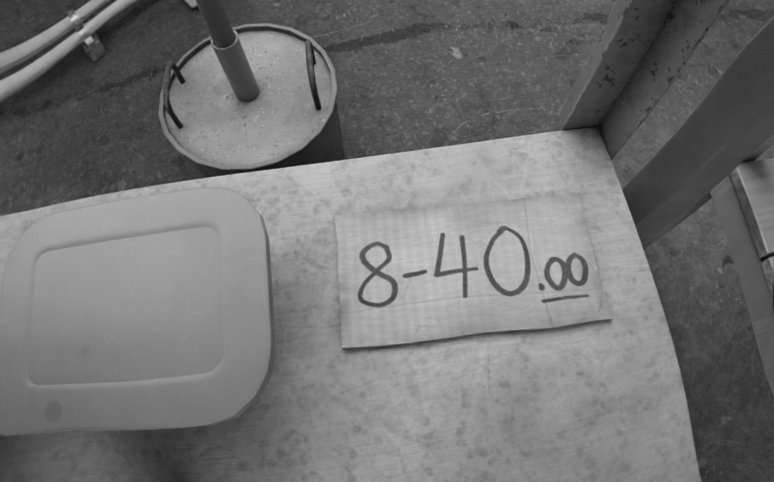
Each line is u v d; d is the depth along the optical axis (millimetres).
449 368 280
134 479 251
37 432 207
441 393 275
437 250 304
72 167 715
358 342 282
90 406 213
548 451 264
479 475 259
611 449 263
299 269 302
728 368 606
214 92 576
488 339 287
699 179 327
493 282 296
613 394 275
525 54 802
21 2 863
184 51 801
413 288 294
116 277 240
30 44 752
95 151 725
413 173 329
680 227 686
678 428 266
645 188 387
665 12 240
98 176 708
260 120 561
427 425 269
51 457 254
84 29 754
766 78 232
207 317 233
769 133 270
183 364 224
